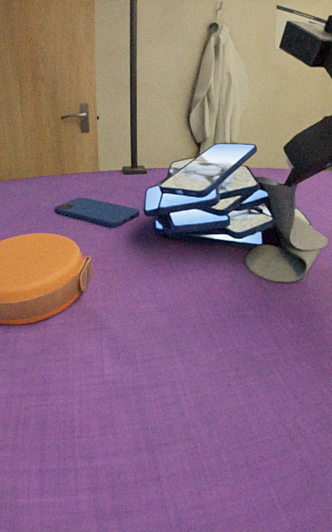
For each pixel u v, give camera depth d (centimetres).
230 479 15.4
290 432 18.0
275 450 16.9
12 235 44.6
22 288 25.2
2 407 19.1
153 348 25.2
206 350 25.0
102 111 155.7
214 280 34.4
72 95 133.2
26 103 129.6
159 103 159.9
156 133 168.6
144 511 13.8
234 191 35.5
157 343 25.7
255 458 16.5
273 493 14.4
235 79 155.1
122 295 31.7
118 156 170.9
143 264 37.3
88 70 128.6
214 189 34.4
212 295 31.8
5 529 11.9
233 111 162.4
